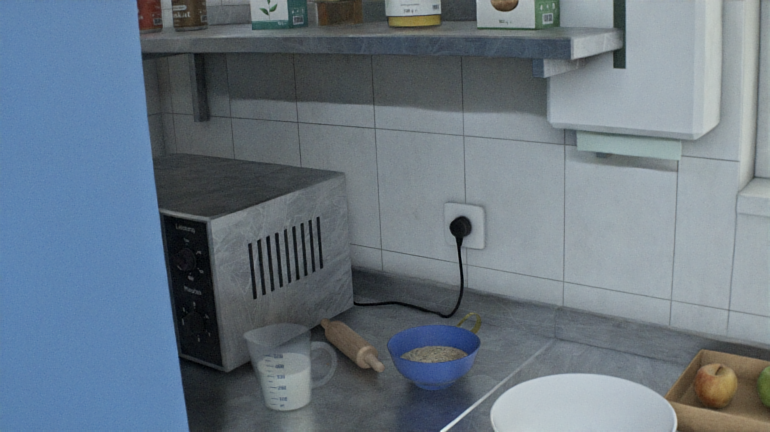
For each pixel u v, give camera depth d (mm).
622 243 1439
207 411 1327
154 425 656
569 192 1475
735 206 1306
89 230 587
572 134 1444
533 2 1206
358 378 1420
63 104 556
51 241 562
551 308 1520
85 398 599
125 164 606
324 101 1746
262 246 1462
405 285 1703
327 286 1620
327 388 1390
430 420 1273
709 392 1215
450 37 1187
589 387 1190
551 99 1317
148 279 636
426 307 1686
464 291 1623
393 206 1710
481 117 1541
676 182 1356
